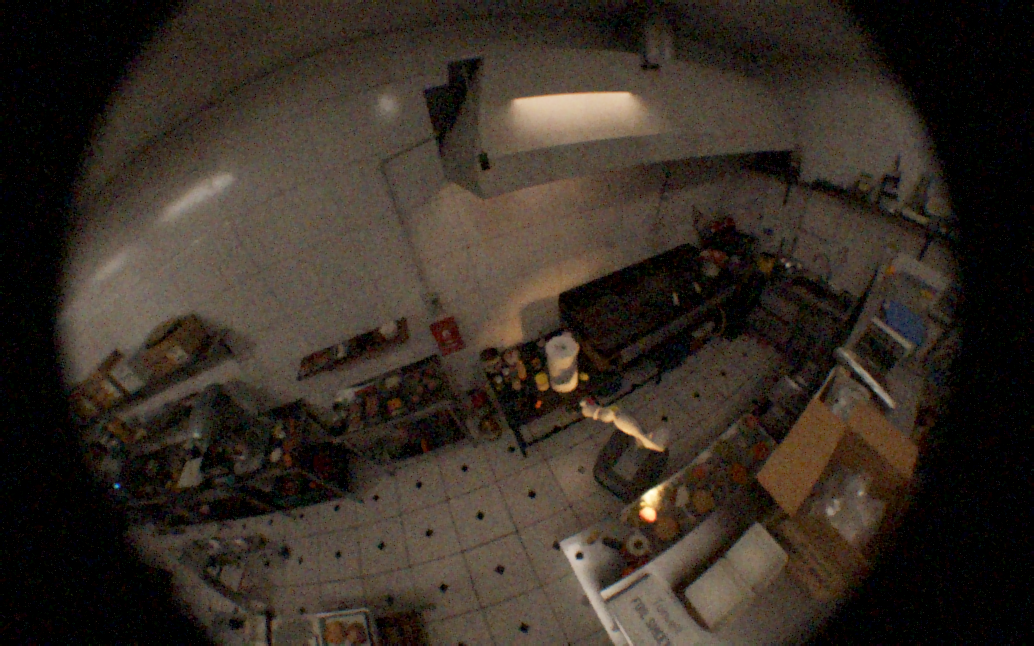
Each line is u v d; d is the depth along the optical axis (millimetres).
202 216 949
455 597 1257
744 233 2410
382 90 1063
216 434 1138
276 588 1159
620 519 976
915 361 454
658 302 2059
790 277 1948
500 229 1734
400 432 2154
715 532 440
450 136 1164
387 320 1764
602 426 2206
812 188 1608
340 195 1261
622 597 360
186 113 622
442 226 1582
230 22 342
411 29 934
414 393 1827
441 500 1891
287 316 1456
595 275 2266
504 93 779
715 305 1980
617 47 1288
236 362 1423
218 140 820
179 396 1291
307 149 1067
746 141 1112
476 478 2022
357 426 1632
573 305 2239
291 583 1226
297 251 1303
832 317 1473
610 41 1254
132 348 956
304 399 1799
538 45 1173
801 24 612
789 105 1450
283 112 917
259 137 922
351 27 730
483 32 1052
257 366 1512
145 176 667
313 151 1086
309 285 1429
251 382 1545
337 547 1548
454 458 2201
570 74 835
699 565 392
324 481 1573
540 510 1728
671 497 982
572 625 1022
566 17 1092
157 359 907
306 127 1008
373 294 1631
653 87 925
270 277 1297
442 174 1419
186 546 812
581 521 1601
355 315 1652
